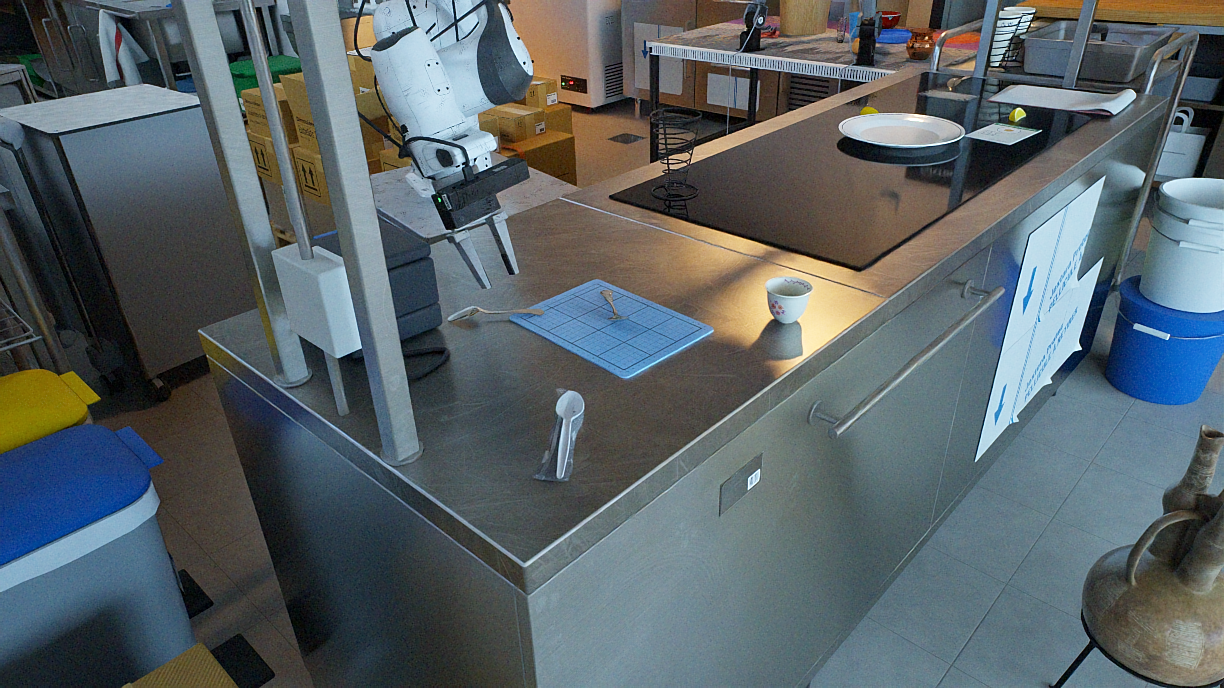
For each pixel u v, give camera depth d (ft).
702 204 5.048
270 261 3.141
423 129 3.444
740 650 3.956
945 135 6.028
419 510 2.844
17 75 11.929
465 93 3.634
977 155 5.714
